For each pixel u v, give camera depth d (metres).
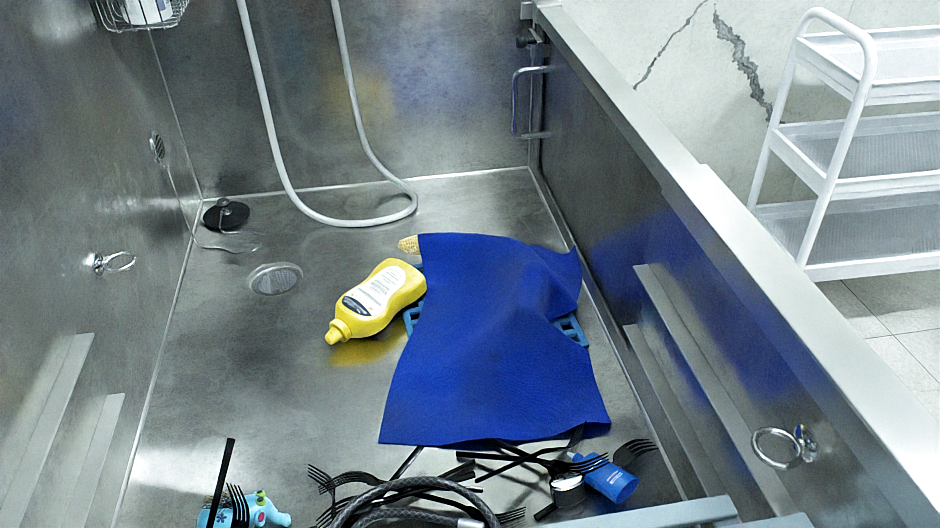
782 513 0.608
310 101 1.359
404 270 1.141
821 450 0.567
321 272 1.250
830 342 0.562
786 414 0.613
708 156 1.838
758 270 0.639
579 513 0.853
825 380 0.541
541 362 1.000
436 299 1.159
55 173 0.811
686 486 0.859
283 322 1.144
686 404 0.829
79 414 0.799
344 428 0.965
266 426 0.971
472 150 1.491
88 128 0.920
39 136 0.783
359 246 1.313
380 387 1.025
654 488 0.879
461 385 1.016
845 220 1.890
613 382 1.024
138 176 1.089
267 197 1.460
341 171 1.467
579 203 1.212
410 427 0.963
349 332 1.077
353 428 0.965
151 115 1.189
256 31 1.259
